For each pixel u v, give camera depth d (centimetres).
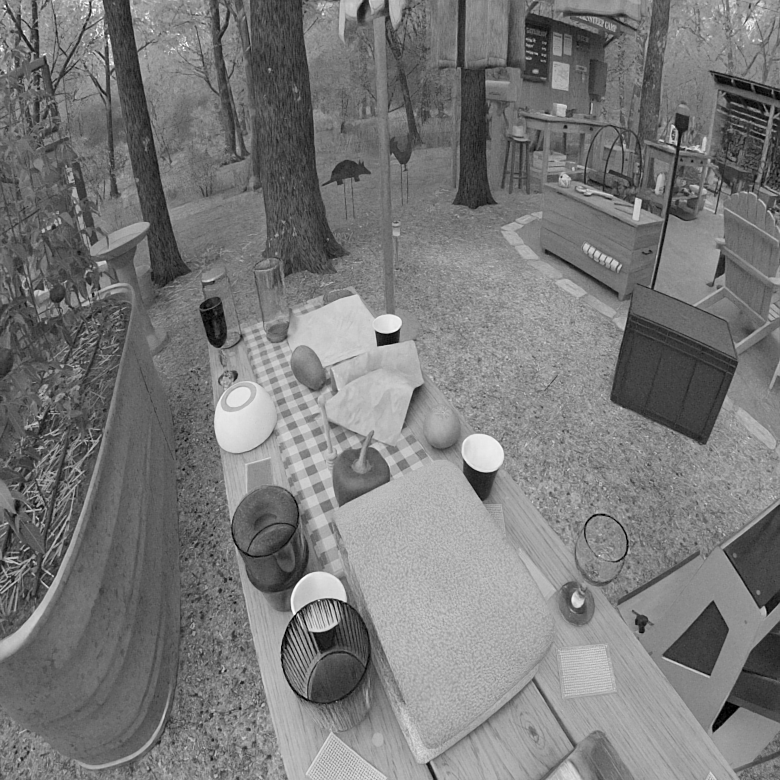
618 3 79.6
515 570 34.8
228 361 83.9
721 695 59.0
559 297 270.4
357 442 63.8
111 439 98.9
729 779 23.9
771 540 60.0
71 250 140.7
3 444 66.2
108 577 81.3
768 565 56.4
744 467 145.1
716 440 160.0
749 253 196.2
